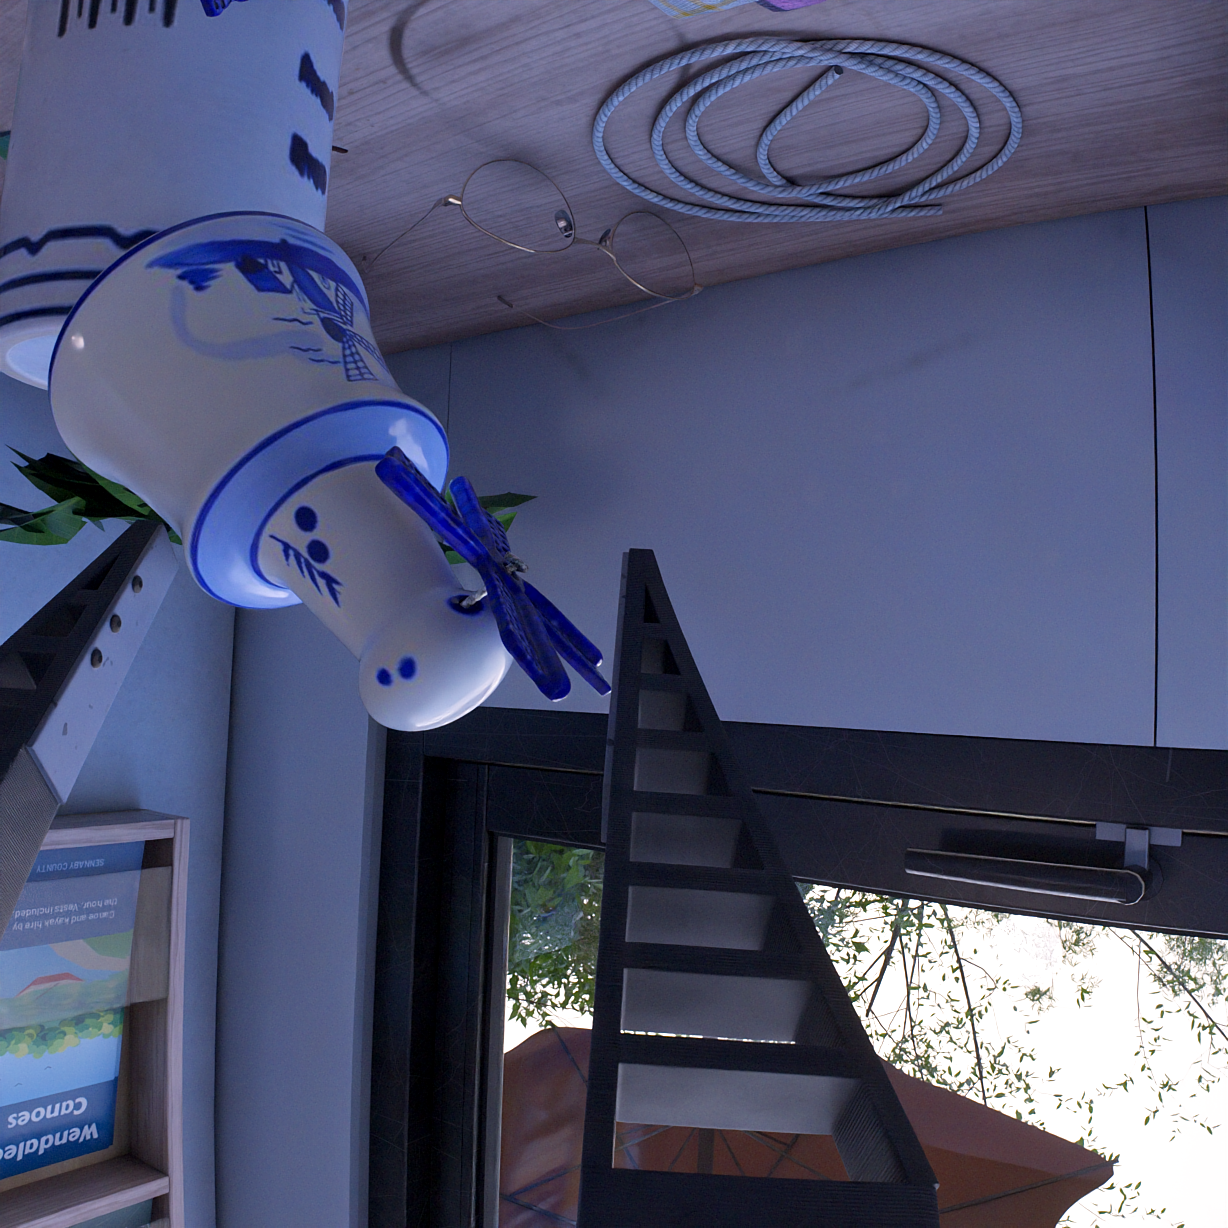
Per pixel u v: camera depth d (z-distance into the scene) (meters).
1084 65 0.330
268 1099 0.723
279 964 0.723
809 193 0.428
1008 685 0.457
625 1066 0.111
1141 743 0.425
